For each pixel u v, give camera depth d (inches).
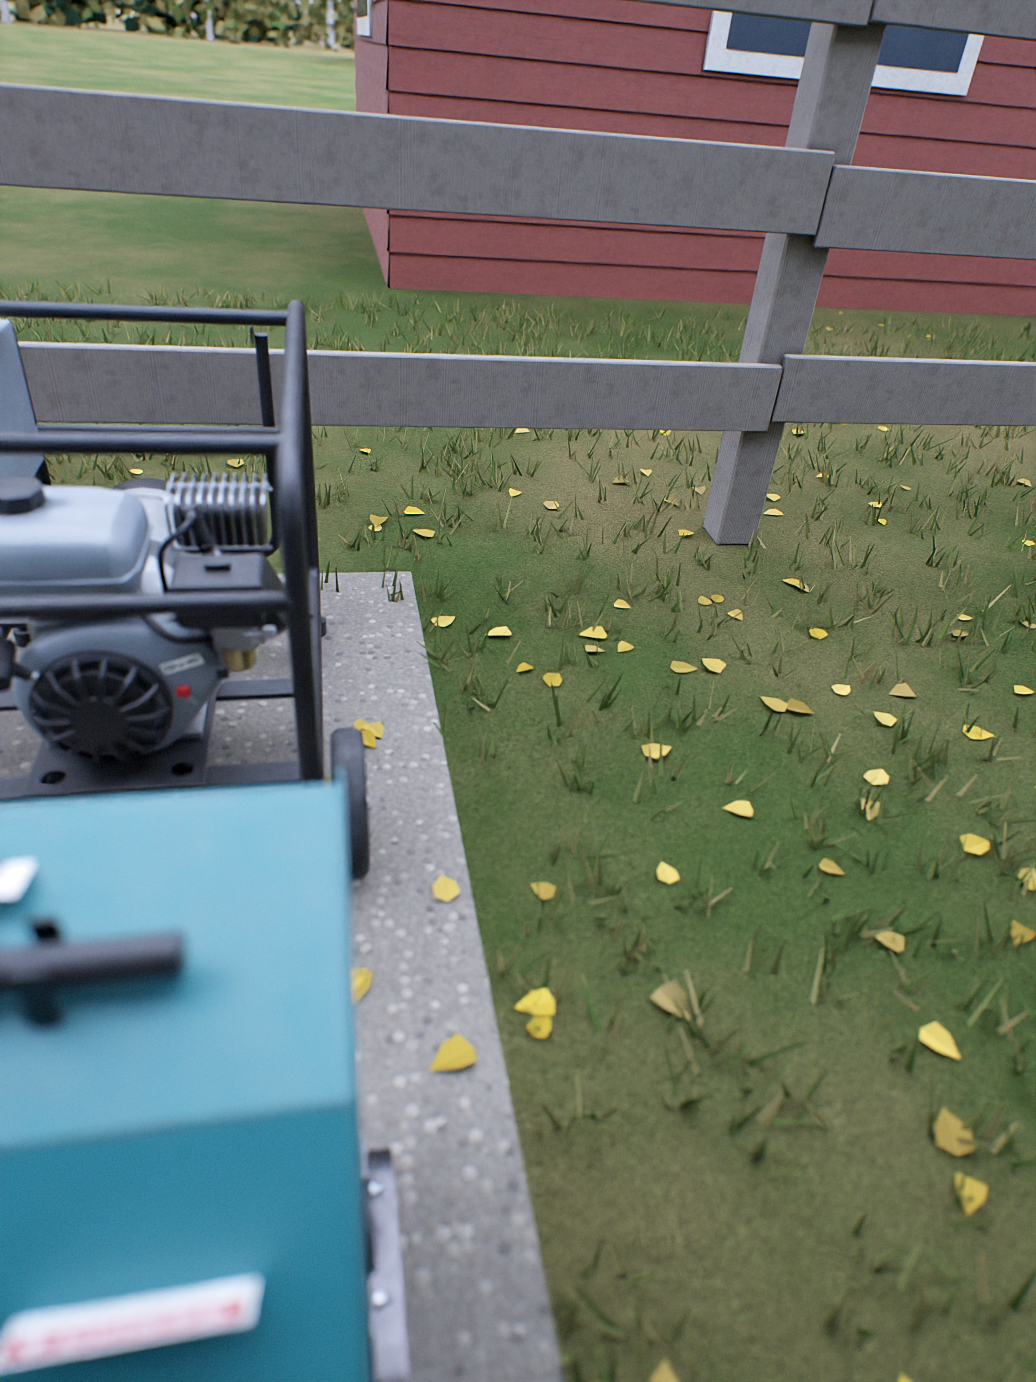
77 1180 17.24
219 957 19.81
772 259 71.54
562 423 73.54
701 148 63.54
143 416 67.01
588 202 64.20
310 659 38.17
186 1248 17.42
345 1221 18.03
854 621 73.83
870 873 50.95
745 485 81.31
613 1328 31.19
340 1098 18.41
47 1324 16.46
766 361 74.77
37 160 56.74
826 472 100.02
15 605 34.25
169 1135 17.67
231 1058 18.59
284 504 34.13
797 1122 37.36
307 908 20.76
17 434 34.00
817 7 59.87
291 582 35.72
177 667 43.46
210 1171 17.71
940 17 61.58
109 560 39.75
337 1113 18.32
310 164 59.65
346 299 147.84
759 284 73.85
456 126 59.95
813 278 71.45
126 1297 17.09
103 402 65.91
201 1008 19.11
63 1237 17.05
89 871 20.60
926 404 78.86
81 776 45.73
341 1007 19.51
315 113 58.05
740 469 80.26
